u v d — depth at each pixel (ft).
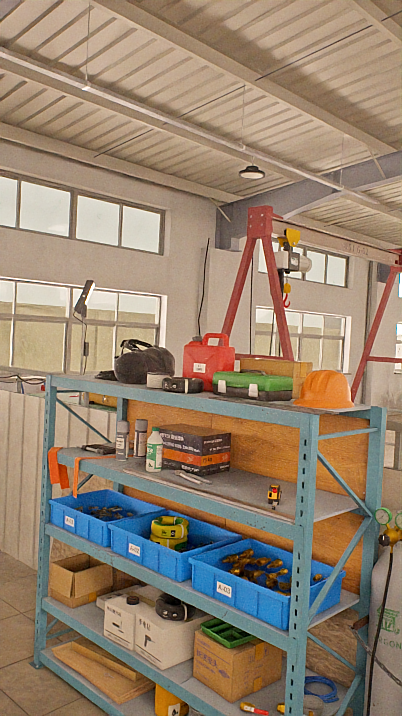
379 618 7.445
